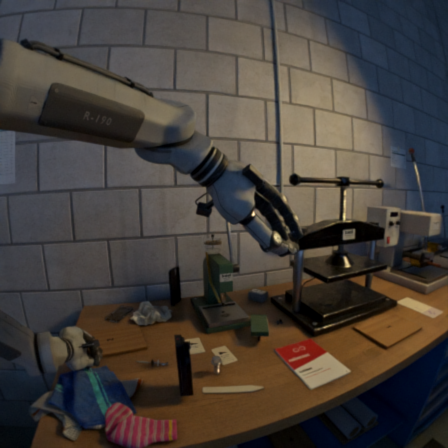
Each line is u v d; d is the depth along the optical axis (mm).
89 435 418
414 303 984
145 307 1010
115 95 230
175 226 1199
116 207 1105
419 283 1096
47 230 1016
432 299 995
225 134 1219
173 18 1057
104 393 532
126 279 1156
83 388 517
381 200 1616
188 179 1192
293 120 1325
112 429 437
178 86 1119
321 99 1368
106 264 1118
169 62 1089
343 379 601
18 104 154
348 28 1383
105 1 939
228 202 361
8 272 969
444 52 1793
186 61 1112
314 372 643
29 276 1006
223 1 1117
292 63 1283
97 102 210
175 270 1228
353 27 1397
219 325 905
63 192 1027
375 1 1448
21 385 1021
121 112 238
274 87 1268
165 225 1184
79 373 568
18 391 1016
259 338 826
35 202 984
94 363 601
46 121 182
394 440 966
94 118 218
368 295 1008
